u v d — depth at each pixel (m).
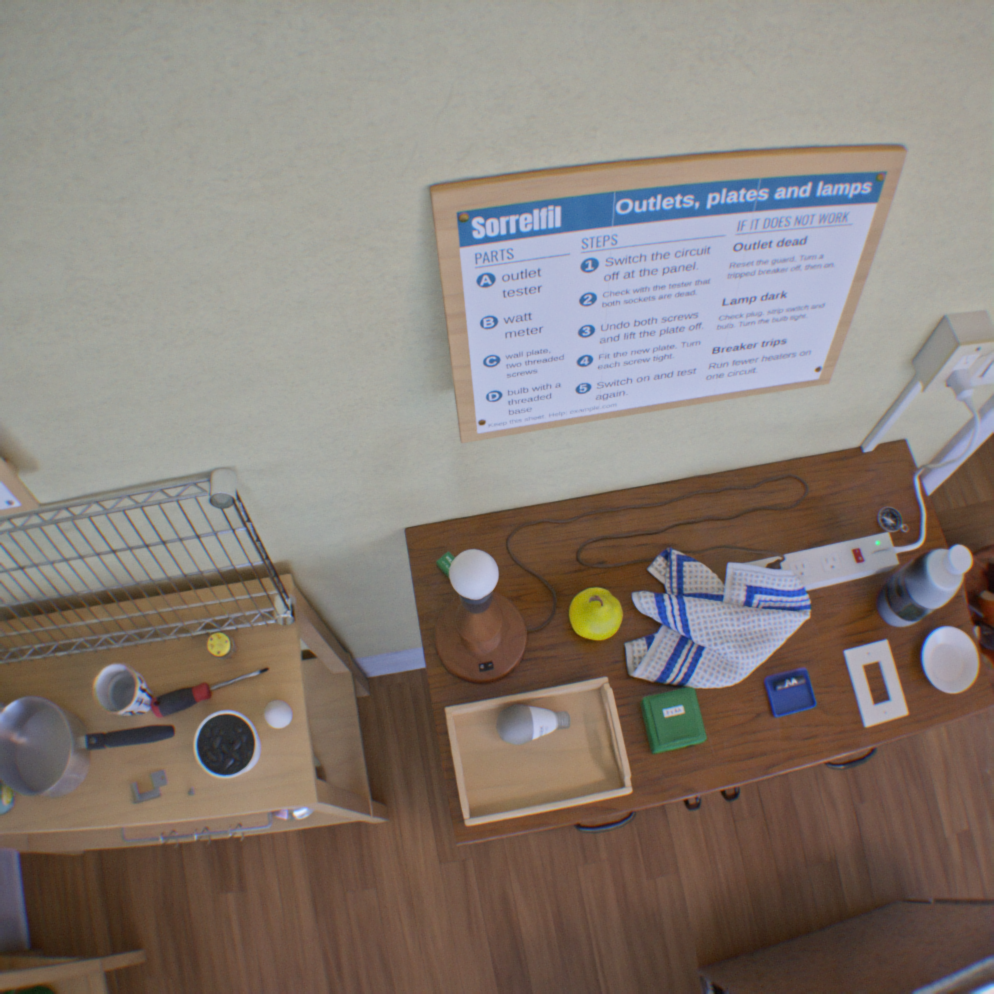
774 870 1.928
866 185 0.732
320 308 0.798
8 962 1.563
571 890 1.923
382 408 0.992
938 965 1.136
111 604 1.332
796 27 0.569
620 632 1.260
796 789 2.010
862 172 0.718
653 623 1.265
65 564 1.219
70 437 0.905
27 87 0.485
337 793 1.401
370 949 1.864
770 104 0.646
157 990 1.799
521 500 1.323
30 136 0.525
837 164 0.707
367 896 1.918
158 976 1.815
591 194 0.700
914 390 1.186
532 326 0.819
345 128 0.601
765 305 0.849
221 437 0.978
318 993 1.815
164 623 1.319
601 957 1.854
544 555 1.311
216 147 0.589
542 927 1.887
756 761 1.177
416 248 0.746
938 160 0.732
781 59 0.599
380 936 1.878
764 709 1.209
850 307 0.873
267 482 1.106
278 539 1.285
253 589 1.343
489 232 0.716
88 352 0.775
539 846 1.969
